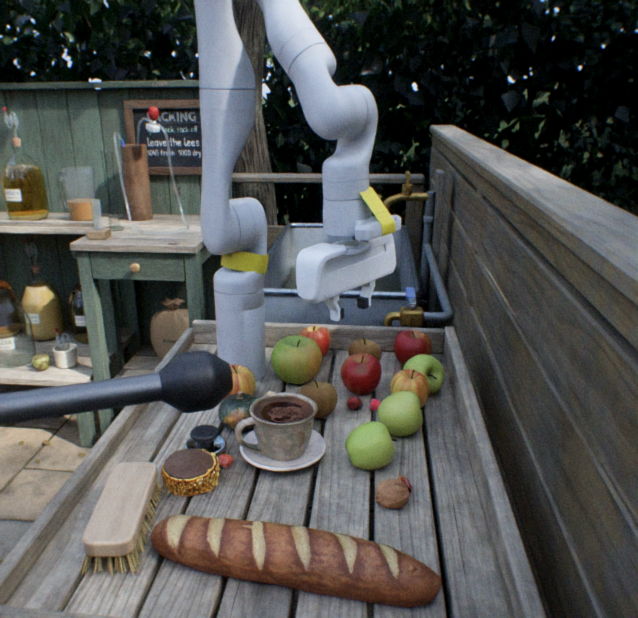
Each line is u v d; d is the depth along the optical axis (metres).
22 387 3.090
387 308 1.752
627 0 4.418
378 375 1.097
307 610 0.658
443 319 1.300
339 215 0.917
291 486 0.864
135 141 2.667
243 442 0.893
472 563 0.720
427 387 1.039
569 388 0.731
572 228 0.711
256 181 2.719
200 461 0.868
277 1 0.907
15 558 0.692
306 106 0.884
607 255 0.600
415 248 2.747
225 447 0.944
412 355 1.193
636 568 0.538
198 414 1.059
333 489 0.856
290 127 4.781
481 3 4.847
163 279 2.279
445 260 2.003
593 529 0.641
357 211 0.915
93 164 2.737
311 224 2.631
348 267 0.954
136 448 0.959
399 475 0.885
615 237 0.653
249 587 0.690
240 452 0.946
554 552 0.767
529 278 0.933
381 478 0.879
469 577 0.699
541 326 0.859
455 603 0.664
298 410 0.913
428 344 1.201
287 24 0.884
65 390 0.329
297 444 0.888
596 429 0.641
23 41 4.972
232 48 0.949
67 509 0.802
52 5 4.769
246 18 2.828
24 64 4.667
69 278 2.950
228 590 0.686
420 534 0.768
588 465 0.662
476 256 1.428
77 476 0.838
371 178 2.650
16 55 5.067
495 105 4.922
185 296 2.905
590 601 0.642
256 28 2.864
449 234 1.923
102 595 0.681
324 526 0.784
